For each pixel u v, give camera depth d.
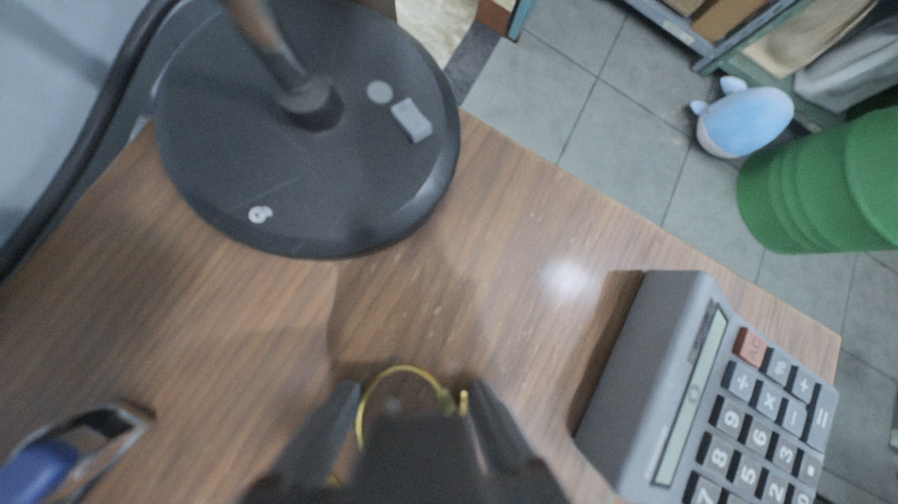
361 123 0.111
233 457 0.111
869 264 1.256
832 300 1.186
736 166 1.177
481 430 0.101
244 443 0.112
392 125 0.114
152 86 0.130
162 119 0.100
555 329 0.144
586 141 1.048
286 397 0.117
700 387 0.126
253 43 0.074
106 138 0.124
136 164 0.117
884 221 0.820
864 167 0.823
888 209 0.800
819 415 0.148
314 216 0.105
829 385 0.159
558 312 0.145
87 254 0.110
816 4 0.929
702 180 1.132
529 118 1.013
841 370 1.146
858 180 0.835
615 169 1.057
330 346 0.123
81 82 0.109
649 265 0.159
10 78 0.093
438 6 1.000
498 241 0.144
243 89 0.105
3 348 0.102
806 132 1.286
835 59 1.054
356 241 0.110
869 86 1.071
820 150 0.934
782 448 0.139
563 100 1.052
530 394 0.137
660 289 0.138
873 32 0.978
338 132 0.109
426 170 0.116
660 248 0.162
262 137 0.104
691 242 1.082
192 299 0.115
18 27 0.090
